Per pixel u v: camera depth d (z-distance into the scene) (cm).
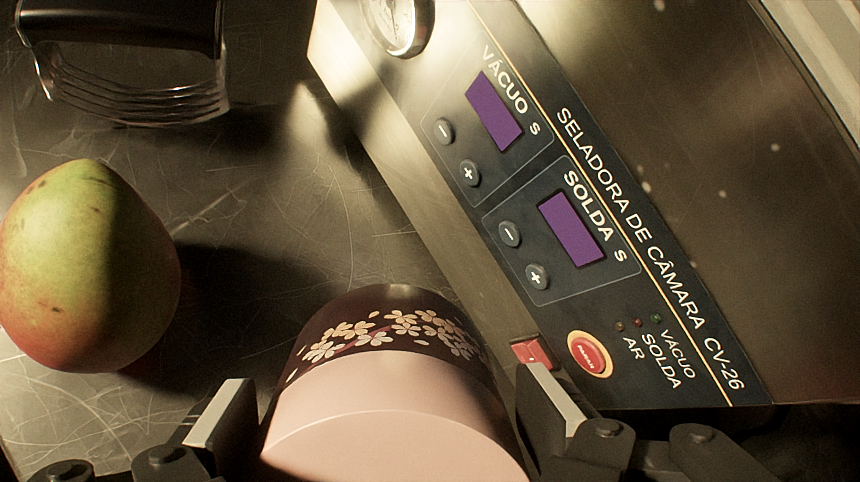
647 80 18.6
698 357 22.6
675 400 25.1
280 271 37.6
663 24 17.0
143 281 24.8
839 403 55.6
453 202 33.8
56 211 21.7
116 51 38.0
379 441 11.3
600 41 19.4
